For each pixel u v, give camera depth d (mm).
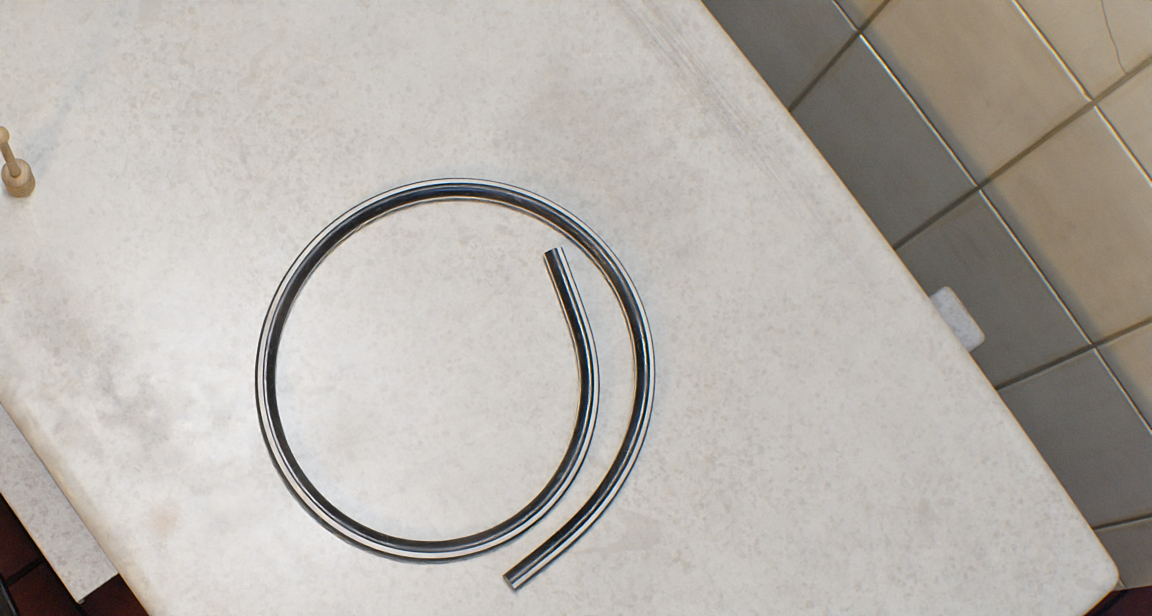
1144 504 1309
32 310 1134
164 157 1151
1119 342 1208
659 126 1157
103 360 1129
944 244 1368
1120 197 1100
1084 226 1163
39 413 1123
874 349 1133
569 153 1153
